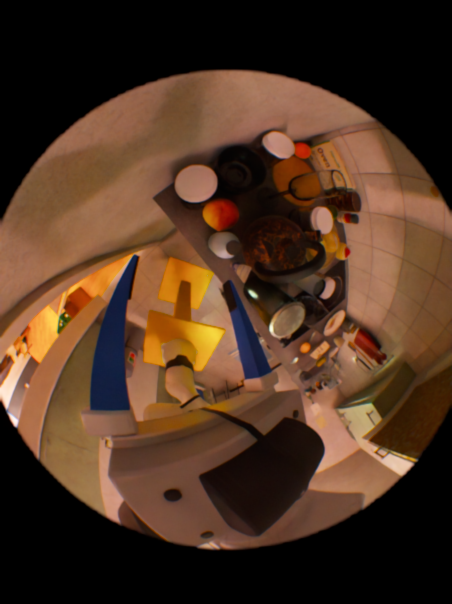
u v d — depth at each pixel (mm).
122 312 56
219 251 246
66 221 64
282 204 307
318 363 933
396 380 251
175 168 163
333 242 354
